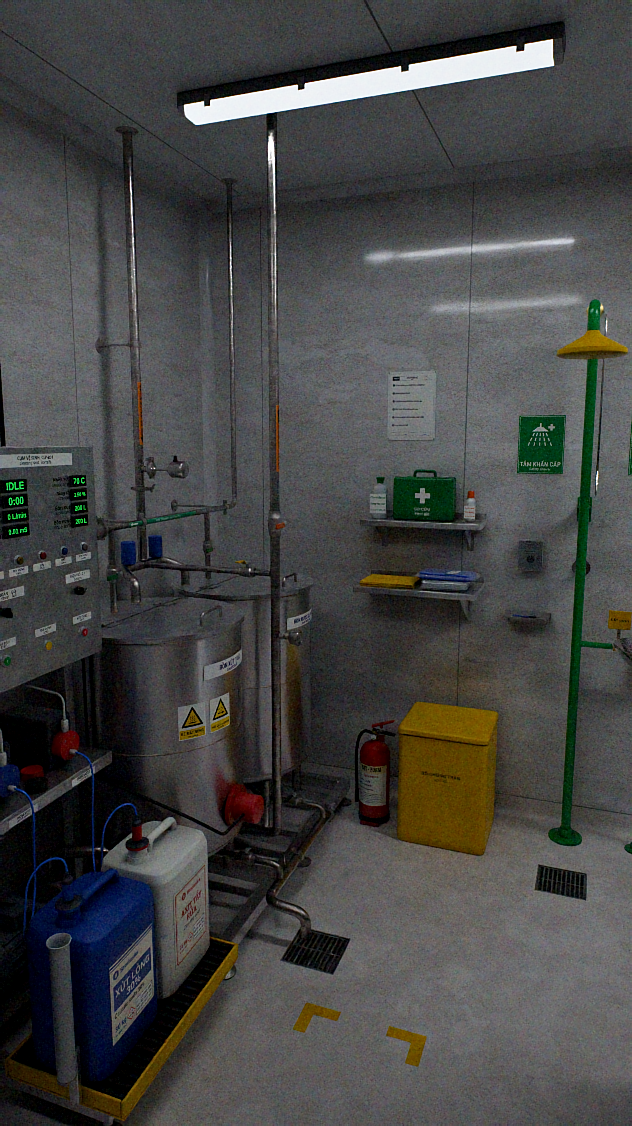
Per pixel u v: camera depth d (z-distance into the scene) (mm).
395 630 3712
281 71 2399
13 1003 2214
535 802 3587
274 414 2797
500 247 3276
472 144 2990
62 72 2412
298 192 3539
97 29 2155
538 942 2716
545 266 3223
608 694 3395
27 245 2633
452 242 3344
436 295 3403
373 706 3814
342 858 3259
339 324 3582
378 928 2792
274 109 2497
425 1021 2346
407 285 3442
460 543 3532
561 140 2949
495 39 2172
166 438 3550
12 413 2612
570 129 2845
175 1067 2173
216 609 2805
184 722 2486
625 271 3118
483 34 2178
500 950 2673
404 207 3395
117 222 3105
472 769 3227
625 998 2444
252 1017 2362
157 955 2180
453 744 3241
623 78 2443
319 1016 2366
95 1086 1910
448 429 3473
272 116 2634
